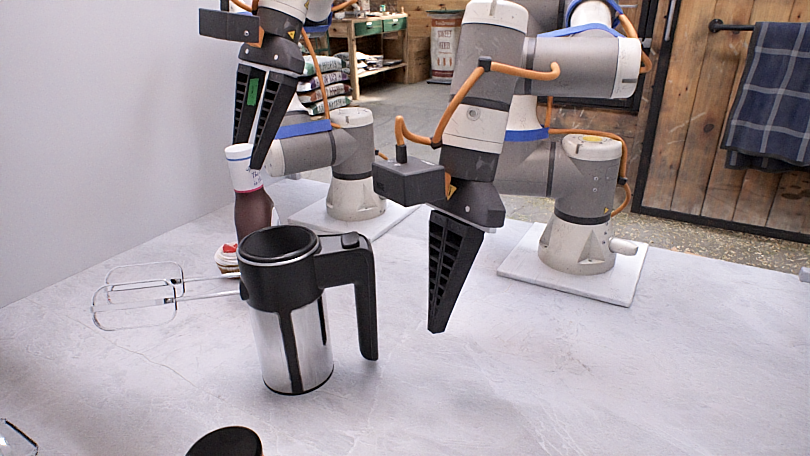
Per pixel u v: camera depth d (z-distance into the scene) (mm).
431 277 563
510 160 772
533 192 793
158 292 809
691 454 510
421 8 6893
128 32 863
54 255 832
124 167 906
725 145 2360
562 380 610
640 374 616
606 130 2802
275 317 545
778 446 516
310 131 911
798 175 2355
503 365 637
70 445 539
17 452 532
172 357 665
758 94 2211
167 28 923
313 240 551
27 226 788
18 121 749
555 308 744
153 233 985
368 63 6210
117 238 922
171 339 700
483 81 474
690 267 839
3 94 726
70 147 820
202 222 1049
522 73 473
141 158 931
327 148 930
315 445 532
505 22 461
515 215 2925
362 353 627
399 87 6624
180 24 944
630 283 780
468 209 495
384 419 562
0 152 737
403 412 571
